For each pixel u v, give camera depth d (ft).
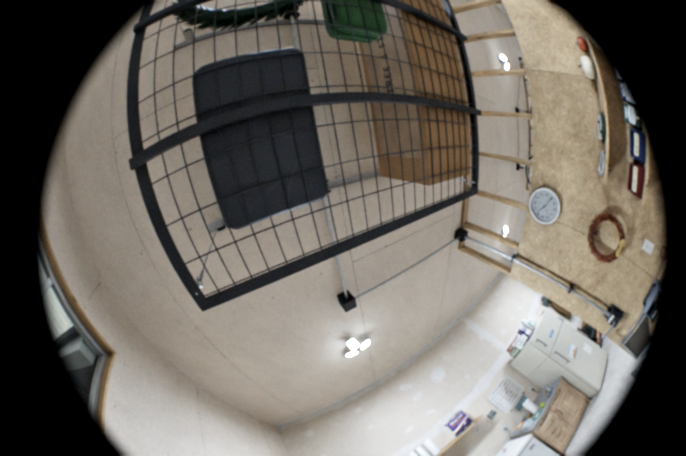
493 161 6.714
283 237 3.626
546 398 3.414
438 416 5.989
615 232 1.502
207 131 0.905
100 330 1.061
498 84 5.382
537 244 4.029
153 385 1.828
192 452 1.342
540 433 2.124
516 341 6.844
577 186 2.396
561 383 3.353
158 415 1.356
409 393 7.467
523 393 5.090
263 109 1.010
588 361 2.779
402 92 1.833
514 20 1.258
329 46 2.496
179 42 1.075
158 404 1.589
